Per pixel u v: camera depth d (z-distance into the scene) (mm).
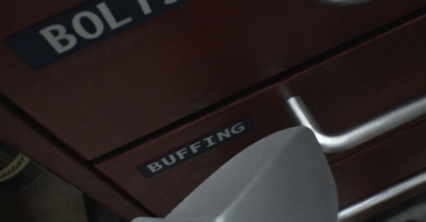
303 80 221
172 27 153
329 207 63
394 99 290
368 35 215
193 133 220
